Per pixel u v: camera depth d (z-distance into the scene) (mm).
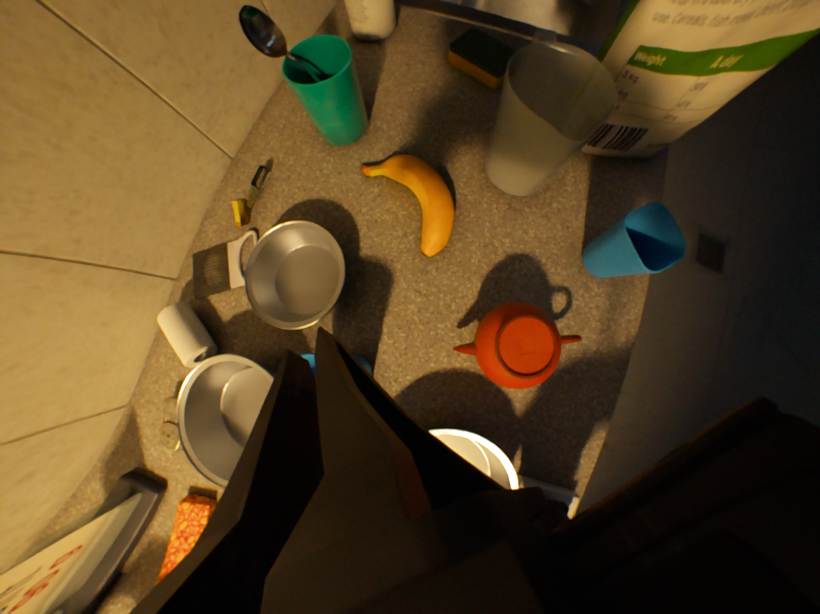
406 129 352
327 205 337
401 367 308
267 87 357
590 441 292
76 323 235
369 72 369
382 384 305
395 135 351
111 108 210
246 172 347
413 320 315
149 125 236
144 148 239
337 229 332
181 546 263
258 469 58
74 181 205
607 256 266
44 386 234
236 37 281
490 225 331
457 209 334
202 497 280
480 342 257
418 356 310
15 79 178
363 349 311
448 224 301
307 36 381
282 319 285
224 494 56
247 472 58
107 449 293
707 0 171
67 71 189
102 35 198
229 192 343
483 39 342
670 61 204
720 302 1213
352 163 345
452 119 354
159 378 306
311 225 294
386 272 324
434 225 297
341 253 286
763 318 1198
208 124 296
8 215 188
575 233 329
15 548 278
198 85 264
